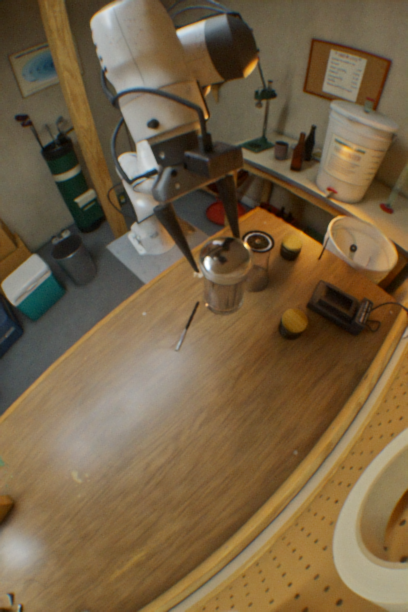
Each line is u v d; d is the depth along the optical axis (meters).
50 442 0.526
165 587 0.394
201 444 0.541
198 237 1.022
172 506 0.481
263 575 0.220
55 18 0.373
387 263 0.926
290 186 1.223
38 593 0.343
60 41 0.488
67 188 1.617
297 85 1.064
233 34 0.159
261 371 0.614
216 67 0.201
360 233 0.998
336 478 0.300
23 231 1.780
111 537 0.440
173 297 0.701
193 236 1.025
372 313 0.689
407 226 1.038
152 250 0.965
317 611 0.115
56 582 0.368
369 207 1.078
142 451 0.531
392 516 0.149
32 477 0.483
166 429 0.554
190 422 0.562
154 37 0.127
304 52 0.847
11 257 1.569
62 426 0.545
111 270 1.883
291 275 0.739
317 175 1.099
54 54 0.541
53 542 0.417
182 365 0.619
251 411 0.573
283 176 1.168
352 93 0.899
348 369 0.616
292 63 0.950
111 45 0.126
